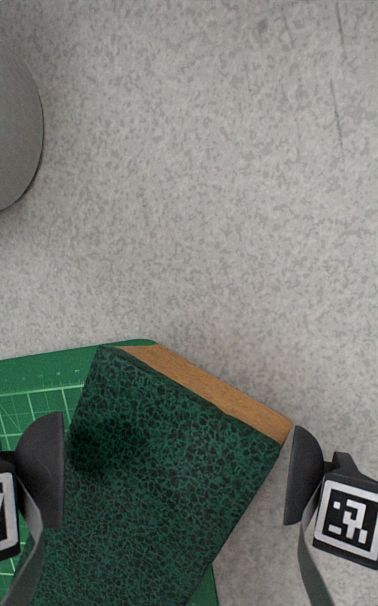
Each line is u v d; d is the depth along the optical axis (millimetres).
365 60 119
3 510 74
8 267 173
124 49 137
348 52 120
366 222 130
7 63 134
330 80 123
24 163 150
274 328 147
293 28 122
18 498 84
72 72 144
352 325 139
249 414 131
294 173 132
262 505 167
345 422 148
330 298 139
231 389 147
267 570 174
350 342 140
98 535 131
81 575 139
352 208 130
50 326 175
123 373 113
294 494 106
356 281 135
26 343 181
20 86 139
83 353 170
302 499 108
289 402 152
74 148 151
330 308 139
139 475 120
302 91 126
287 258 139
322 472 115
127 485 123
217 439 110
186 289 153
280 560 171
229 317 151
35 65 148
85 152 151
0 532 73
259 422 127
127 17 135
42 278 170
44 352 179
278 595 176
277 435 121
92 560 135
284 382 151
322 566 166
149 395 113
